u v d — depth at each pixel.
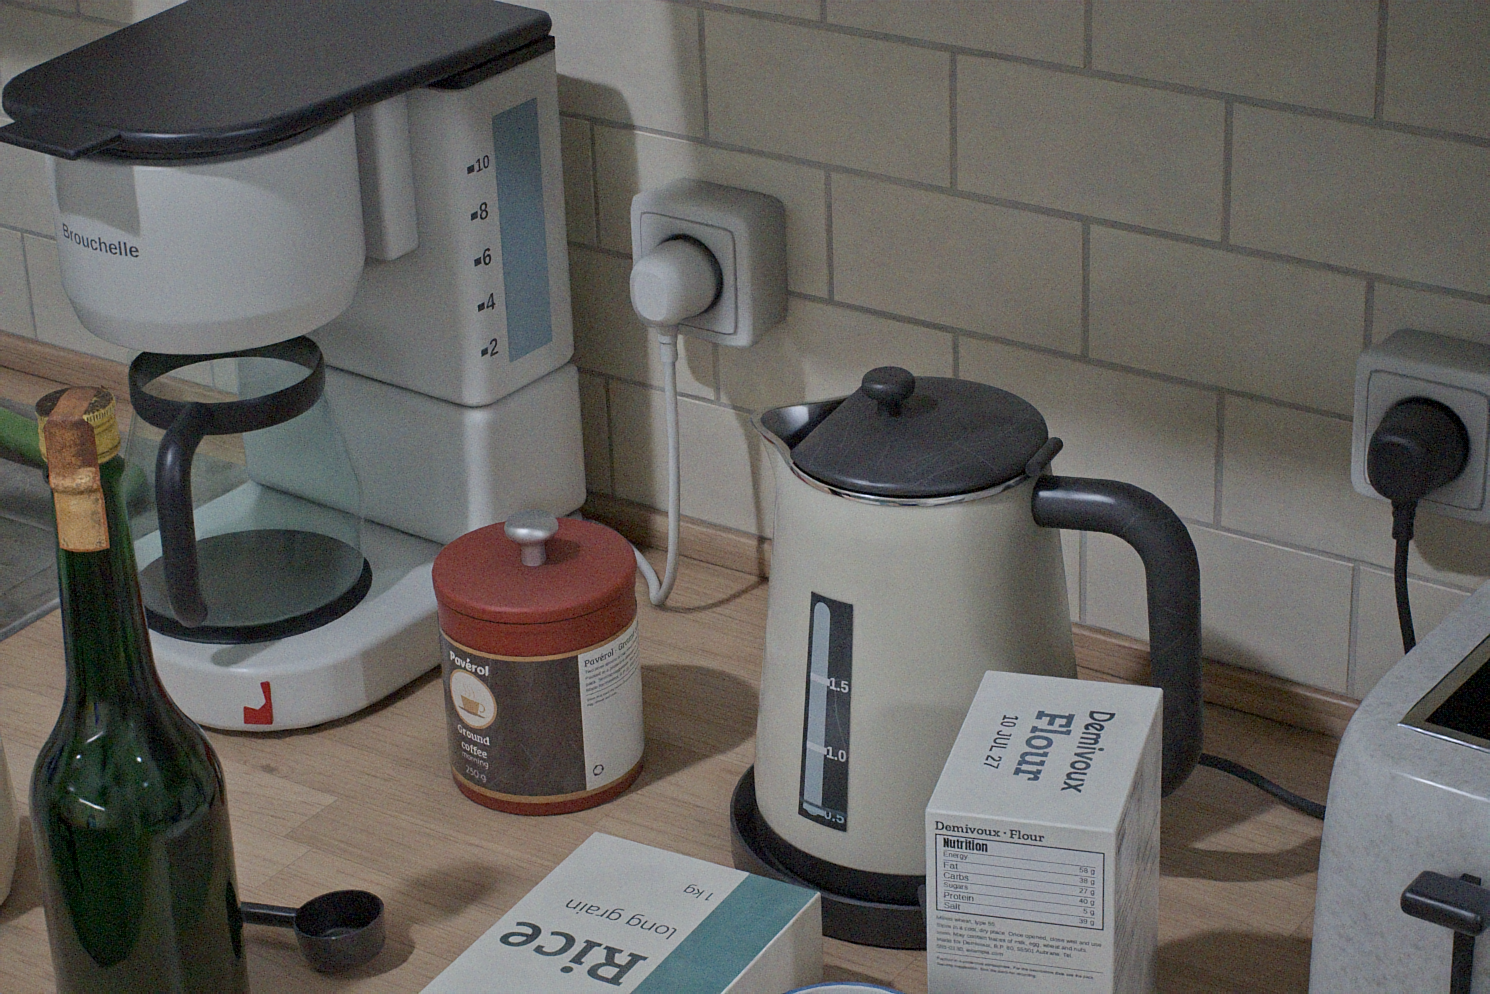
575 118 1.813
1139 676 1.736
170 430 1.652
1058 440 1.495
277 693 1.706
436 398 1.775
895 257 1.726
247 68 1.660
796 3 1.699
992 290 1.700
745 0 1.717
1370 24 1.523
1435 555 1.613
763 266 1.749
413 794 1.666
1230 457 1.658
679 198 1.751
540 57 1.722
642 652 1.788
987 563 1.477
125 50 1.692
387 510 1.825
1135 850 1.362
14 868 1.588
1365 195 1.559
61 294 2.105
